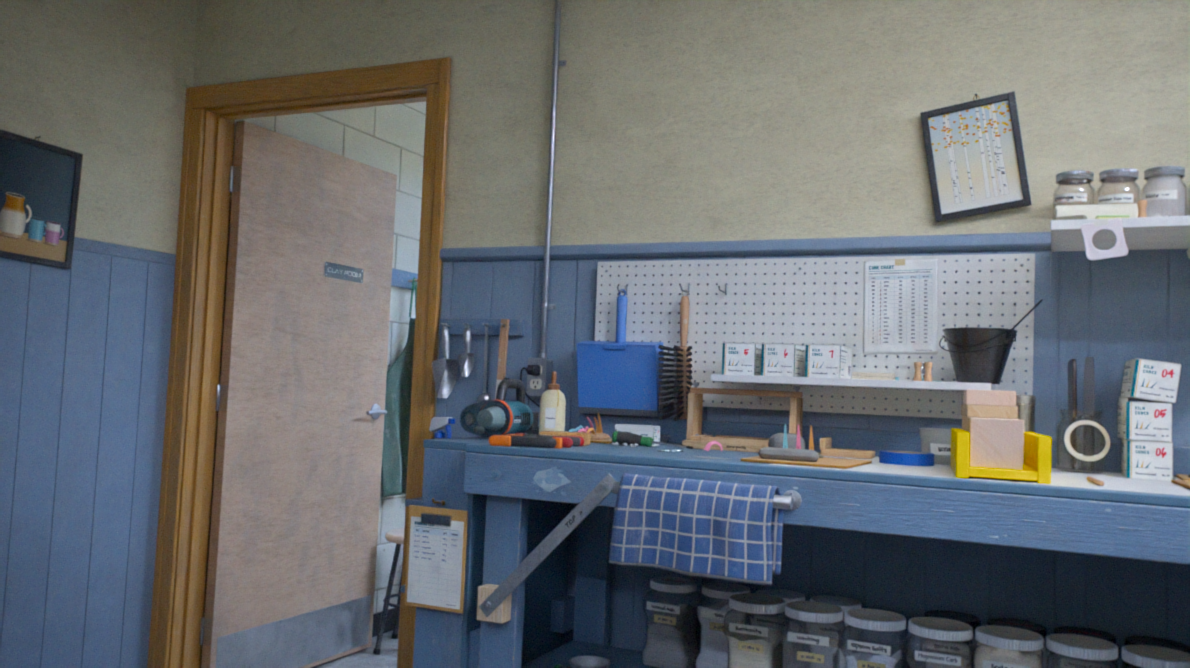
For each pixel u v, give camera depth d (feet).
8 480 9.472
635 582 8.712
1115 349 7.273
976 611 7.542
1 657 9.451
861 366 7.938
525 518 7.210
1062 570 7.320
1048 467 5.748
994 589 7.500
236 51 11.137
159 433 11.021
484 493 7.135
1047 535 5.599
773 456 6.517
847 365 7.699
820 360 7.459
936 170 7.851
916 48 8.033
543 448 7.068
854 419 8.010
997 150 7.672
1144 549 5.401
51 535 9.881
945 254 7.805
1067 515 5.565
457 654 7.307
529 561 6.932
